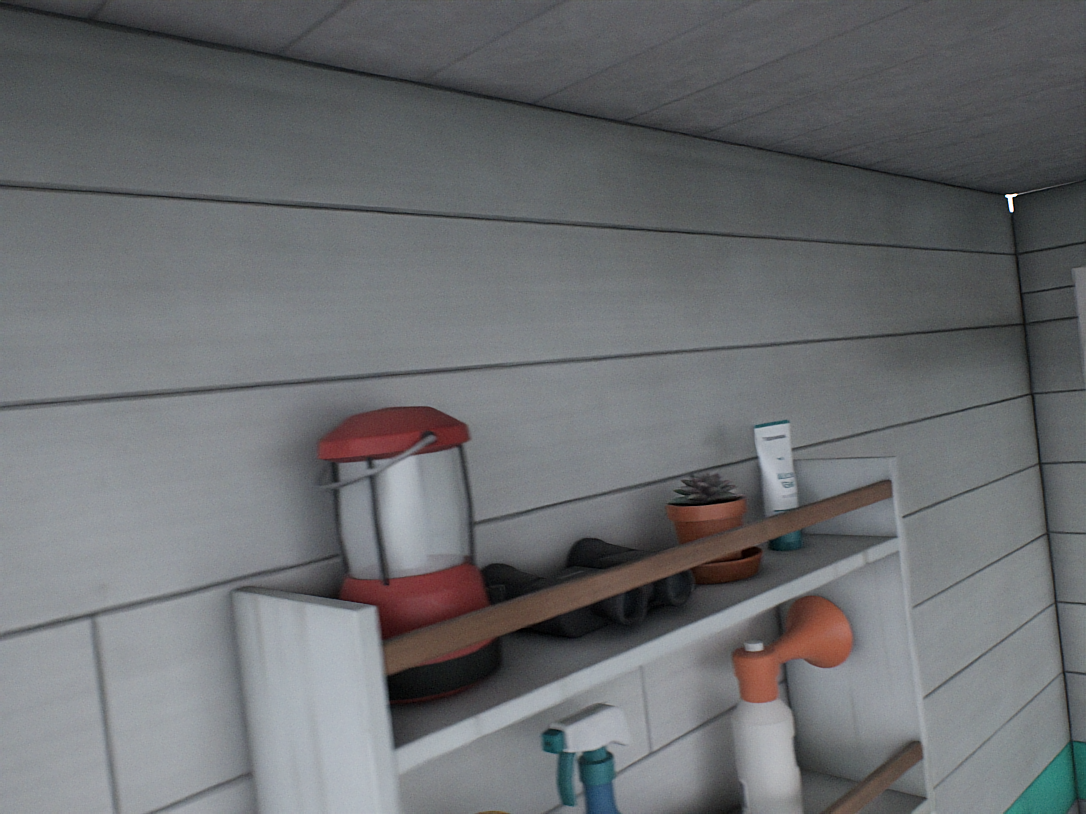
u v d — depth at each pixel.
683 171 1.092
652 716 0.980
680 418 1.052
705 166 1.125
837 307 1.326
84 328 0.614
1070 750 1.852
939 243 1.593
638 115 1.003
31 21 0.605
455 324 0.834
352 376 0.757
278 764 0.633
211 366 0.672
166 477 0.644
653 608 0.831
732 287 1.145
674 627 0.758
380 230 0.785
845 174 1.374
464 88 0.853
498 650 0.682
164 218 0.657
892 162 1.398
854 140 1.230
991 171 1.564
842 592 1.088
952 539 1.538
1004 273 1.798
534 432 0.892
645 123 1.035
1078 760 1.852
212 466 0.667
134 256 0.640
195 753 0.643
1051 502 1.846
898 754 1.006
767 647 0.997
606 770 0.792
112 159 0.635
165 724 0.630
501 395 0.866
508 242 0.887
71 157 0.616
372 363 0.769
